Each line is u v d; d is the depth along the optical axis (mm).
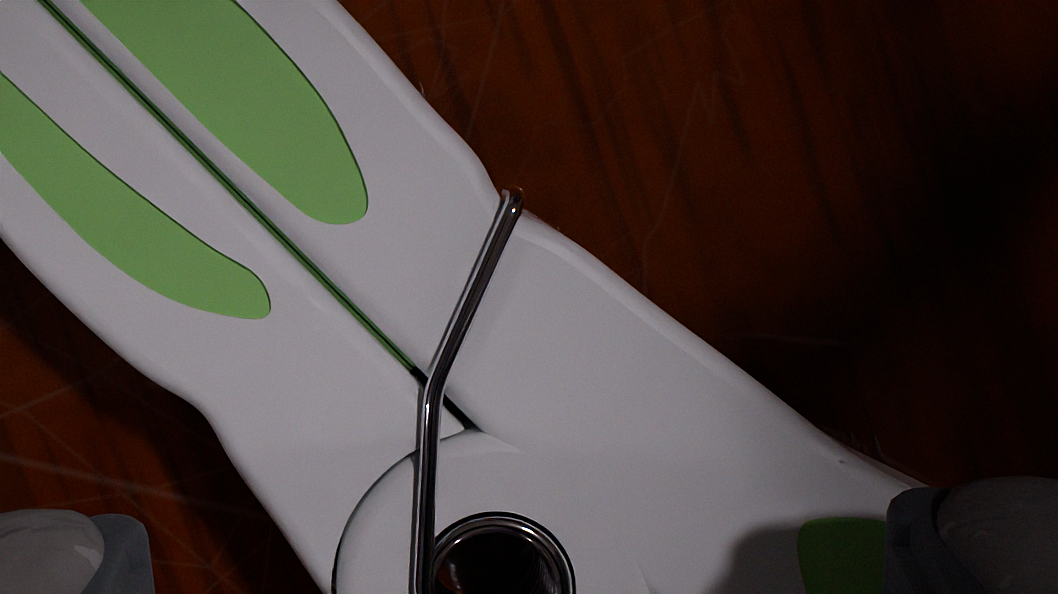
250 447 105
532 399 104
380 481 105
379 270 103
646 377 103
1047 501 86
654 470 104
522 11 111
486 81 111
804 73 111
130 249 103
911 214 112
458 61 111
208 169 104
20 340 115
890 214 112
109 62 103
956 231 112
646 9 110
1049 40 110
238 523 117
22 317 115
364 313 104
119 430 116
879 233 112
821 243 112
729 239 113
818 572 105
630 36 111
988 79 110
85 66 101
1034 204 112
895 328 113
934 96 111
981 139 111
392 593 106
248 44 101
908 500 90
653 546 105
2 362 116
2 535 92
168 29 101
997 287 113
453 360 102
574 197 113
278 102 101
